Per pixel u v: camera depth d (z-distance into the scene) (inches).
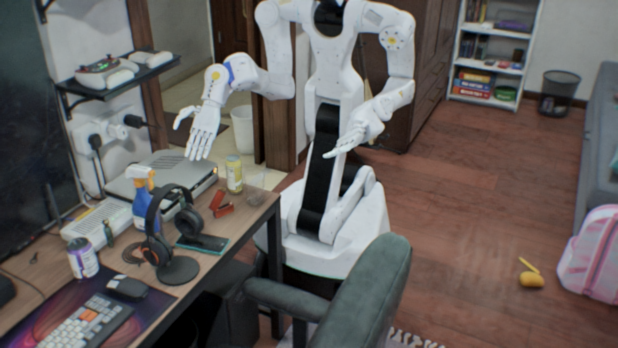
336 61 73.85
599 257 87.19
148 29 71.66
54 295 54.38
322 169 82.08
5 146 53.21
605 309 90.11
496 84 165.66
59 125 58.60
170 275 56.59
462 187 122.03
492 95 161.61
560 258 101.17
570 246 91.43
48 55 59.21
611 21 144.18
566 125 148.76
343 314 34.07
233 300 72.30
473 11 152.28
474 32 158.82
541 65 157.87
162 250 51.50
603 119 115.24
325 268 83.24
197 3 173.97
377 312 34.84
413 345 83.36
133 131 74.76
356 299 35.22
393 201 117.28
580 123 149.82
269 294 56.67
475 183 123.46
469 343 84.01
